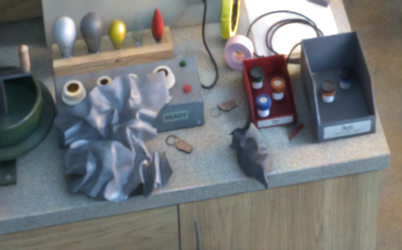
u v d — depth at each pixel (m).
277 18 3.101
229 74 2.977
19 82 2.910
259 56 3.003
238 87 2.946
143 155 2.772
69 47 2.963
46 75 3.003
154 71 2.866
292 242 2.928
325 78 2.947
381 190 4.009
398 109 4.250
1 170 2.789
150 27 3.081
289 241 2.924
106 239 2.827
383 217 3.933
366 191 2.877
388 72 4.375
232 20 3.073
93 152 2.723
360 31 4.525
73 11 3.019
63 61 2.980
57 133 2.870
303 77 2.918
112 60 2.984
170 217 2.822
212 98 2.925
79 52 2.999
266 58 2.935
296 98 2.912
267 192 2.829
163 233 2.845
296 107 2.892
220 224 2.859
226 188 2.759
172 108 2.823
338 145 2.806
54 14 3.015
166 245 2.867
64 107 2.800
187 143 2.823
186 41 3.063
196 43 3.056
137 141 2.769
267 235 2.902
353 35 2.920
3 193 2.753
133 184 2.719
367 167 2.794
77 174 2.781
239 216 2.855
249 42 2.959
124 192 2.728
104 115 2.790
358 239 2.958
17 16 3.138
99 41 2.976
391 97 4.291
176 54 3.033
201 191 2.752
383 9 4.601
